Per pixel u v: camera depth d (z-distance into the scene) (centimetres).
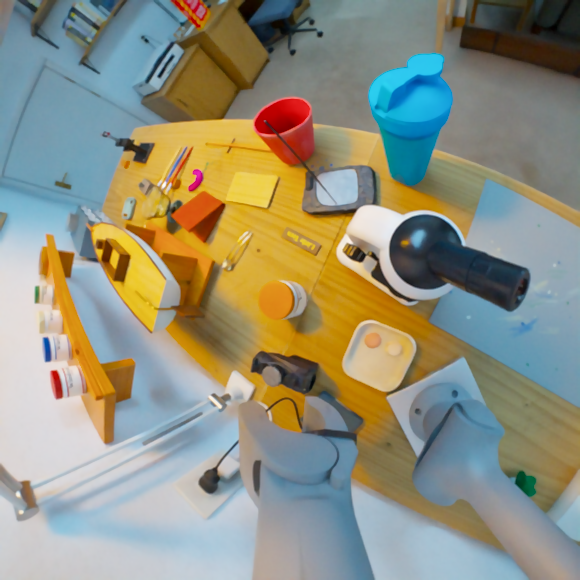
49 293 34.4
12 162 86.2
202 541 16.0
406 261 15.9
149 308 33.3
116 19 89.1
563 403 18.5
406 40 111.4
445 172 30.3
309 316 39.1
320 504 9.1
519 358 23.1
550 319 21.3
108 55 102.5
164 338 55.8
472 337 27.0
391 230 17.3
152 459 24.0
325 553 6.0
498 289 9.5
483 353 26.2
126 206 73.1
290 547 6.5
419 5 104.5
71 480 14.6
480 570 15.2
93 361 23.6
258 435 14.4
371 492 31.5
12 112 72.1
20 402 17.9
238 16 114.8
